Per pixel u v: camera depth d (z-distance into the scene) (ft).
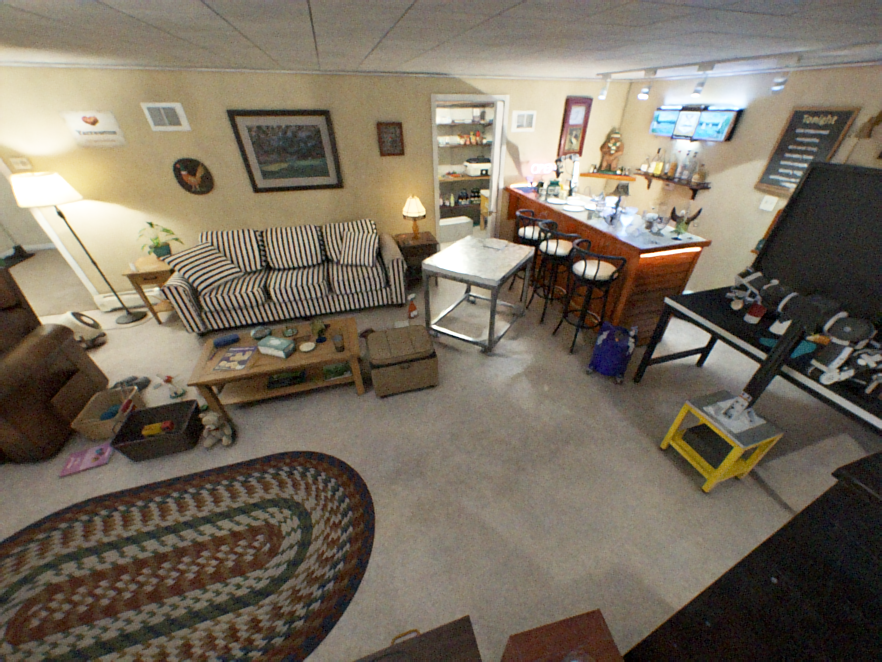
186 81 9.807
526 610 5.148
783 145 9.353
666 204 13.115
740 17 3.915
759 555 1.689
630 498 6.620
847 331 4.605
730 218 11.013
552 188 12.472
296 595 5.285
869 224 6.267
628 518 6.300
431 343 8.598
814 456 7.430
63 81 9.101
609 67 9.260
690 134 11.464
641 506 6.489
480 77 11.926
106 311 12.452
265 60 8.088
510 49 6.303
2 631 4.906
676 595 5.314
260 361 7.772
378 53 6.869
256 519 6.239
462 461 7.289
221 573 5.520
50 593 5.286
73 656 4.690
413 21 4.191
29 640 4.828
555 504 6.514
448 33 4.891
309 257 11.996
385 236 13.446
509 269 9.358
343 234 12.087
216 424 7.359
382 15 3.906
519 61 8.040
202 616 5.057
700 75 11.036
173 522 6.191
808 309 4.899
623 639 4.874
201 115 10.315
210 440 7.507
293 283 11.032
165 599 5.238
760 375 5.741
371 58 7.654
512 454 7.440
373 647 4.791
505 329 10.895
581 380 9.445
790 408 8.605
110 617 5.047
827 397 5.390
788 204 7.301
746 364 10.059
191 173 10.970
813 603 1.496
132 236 11.502
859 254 6.461
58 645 4.783
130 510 6.367
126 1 3.423
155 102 9.852
